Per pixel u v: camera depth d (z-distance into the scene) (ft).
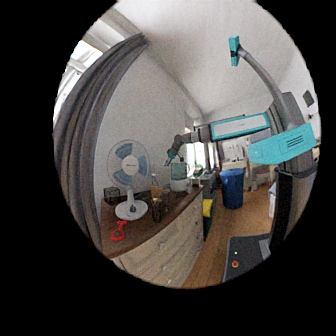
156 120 2.676
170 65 3.788
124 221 0.433
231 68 3.805
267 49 1.554
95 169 0.724
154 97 2.739
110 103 1.209
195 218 1.327
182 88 5.504
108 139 1.124
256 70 0.742
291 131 0.308
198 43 2.616
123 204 0.683
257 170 4.960
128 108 1.702
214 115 9.061
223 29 1.711
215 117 8.931
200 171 4.229
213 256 0.798
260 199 2.616
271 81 0.535
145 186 1.714
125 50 1.027
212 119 9.114
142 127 2.082
